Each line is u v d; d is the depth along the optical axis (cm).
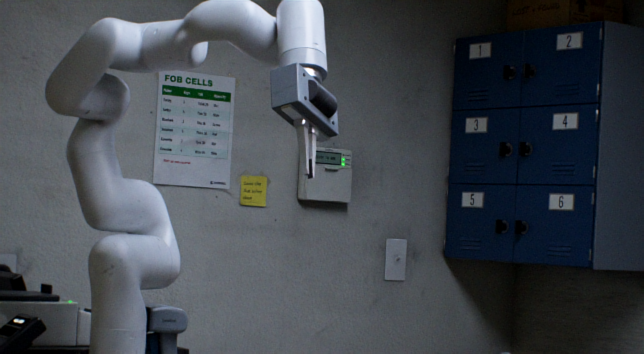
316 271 351.1
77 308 254.5
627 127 337.5
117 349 225.1
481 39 367.8
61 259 309.0
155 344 243.4
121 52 222.9
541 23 355.8
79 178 231.2
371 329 361.8
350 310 357.6
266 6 341.3
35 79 304.9
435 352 375.0
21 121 303.0
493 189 360.2
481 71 367.0
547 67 346.5
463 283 380.9
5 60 300.6
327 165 349.6
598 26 333.0
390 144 365.1
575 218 335.3
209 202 332.0
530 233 347.8
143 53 225.9
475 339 383.7
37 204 305.4
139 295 227.1
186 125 327.6
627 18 363.2
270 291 342.7
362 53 359.3
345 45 356.0
